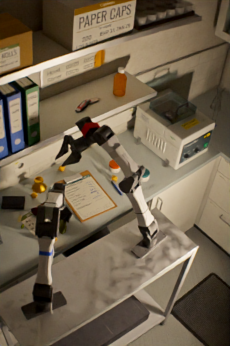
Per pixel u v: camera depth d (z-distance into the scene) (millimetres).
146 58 2471
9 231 2116
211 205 3018
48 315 1774
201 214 3156
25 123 1791
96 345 2364
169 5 2020
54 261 3057
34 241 2089
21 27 1505
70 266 1969
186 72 2829
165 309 2608
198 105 3039
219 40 2879
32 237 2105
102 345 2386
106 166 2510
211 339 2684
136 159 2575
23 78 1728
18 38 1475
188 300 2903
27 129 1800
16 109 1685
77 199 2303
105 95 2191
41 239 1712
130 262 2015
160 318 2636
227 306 2880
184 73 2820
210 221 3100
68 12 1594
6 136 1794
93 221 2214
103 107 2115
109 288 1903
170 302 2517
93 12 1636
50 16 1698
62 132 1946
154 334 2701
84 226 2185
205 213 3108
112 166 2444
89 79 2261
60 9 1624
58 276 1924
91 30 1692
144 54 2436
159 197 2490
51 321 1755
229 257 3202
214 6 2592
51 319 1762
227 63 3086
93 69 2223
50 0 1646
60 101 2123
